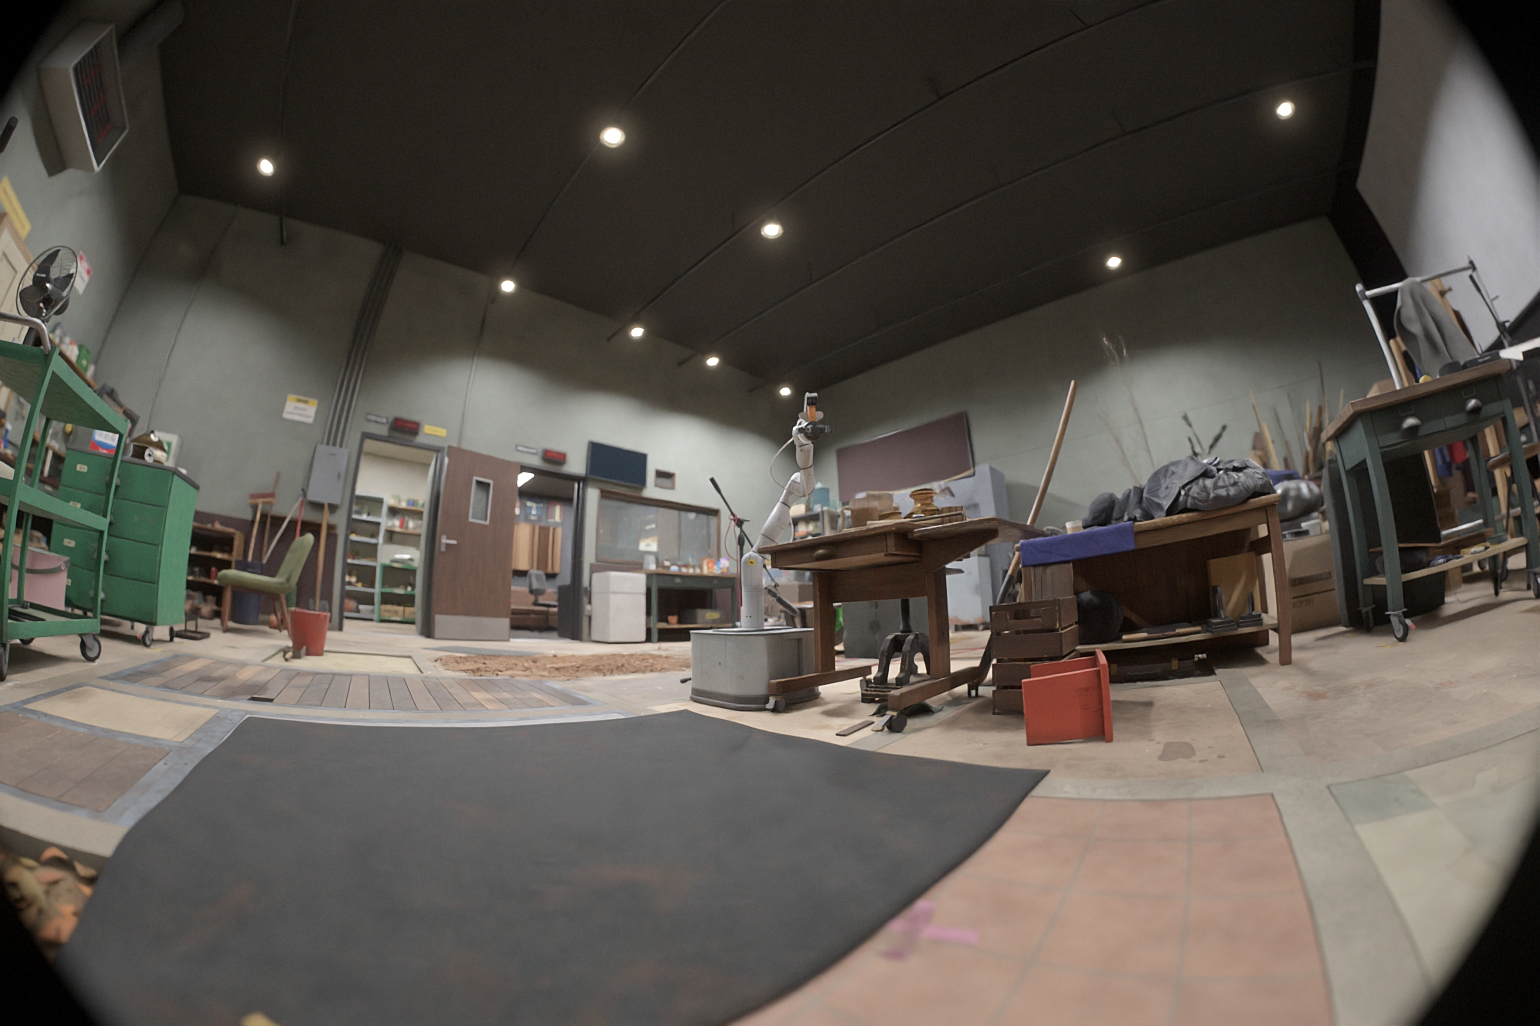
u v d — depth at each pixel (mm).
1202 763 591
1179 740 740
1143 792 574
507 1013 227
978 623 5181
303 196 3275
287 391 3510
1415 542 763
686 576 6082
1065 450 5774
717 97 3330
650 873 532
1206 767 569
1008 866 481
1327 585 1231
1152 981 192
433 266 4841
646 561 6069
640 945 367
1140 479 4597
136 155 1300
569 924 388
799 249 5394
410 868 422
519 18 2302
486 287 5342
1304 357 3337
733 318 6839
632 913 429
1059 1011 205
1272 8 1120
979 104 3209
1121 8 1880
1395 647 604
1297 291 3340
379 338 4313
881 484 7871
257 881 253
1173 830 426
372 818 523
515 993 256
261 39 1458
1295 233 3245
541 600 8329
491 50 2516
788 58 2951
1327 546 1259
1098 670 938
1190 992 156
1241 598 1279
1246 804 397
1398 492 852
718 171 4191
